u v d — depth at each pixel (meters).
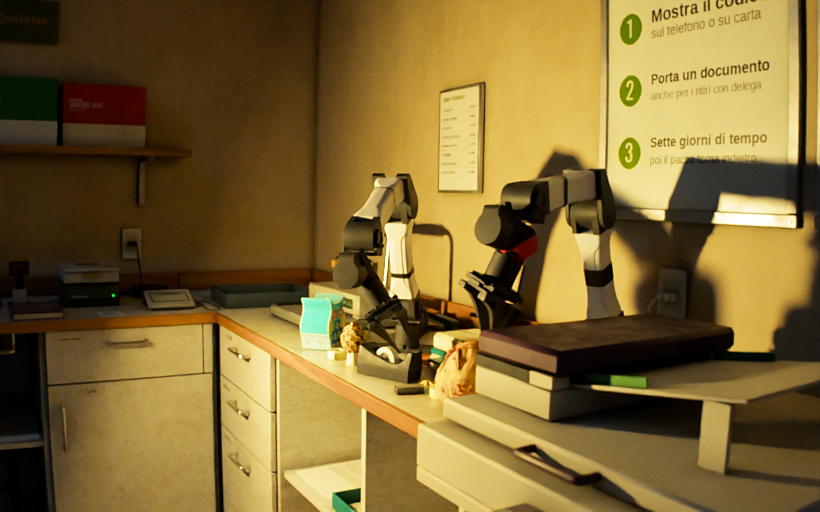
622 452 0.889
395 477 1.600
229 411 2.372
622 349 1.058
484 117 2.171
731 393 0.825
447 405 1.127
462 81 2.266
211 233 3.049
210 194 3.035
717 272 1.470
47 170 2.690
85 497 2.258
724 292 1.455
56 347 2.190
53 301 2.562
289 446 2.037
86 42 2.727
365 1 2.828
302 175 3.243
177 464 2.414
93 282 2.484
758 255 1.382
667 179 1.573
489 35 2.138
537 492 0.876
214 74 3.005
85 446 2.251
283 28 3.146
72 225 2.754
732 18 1.405
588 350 1.027
